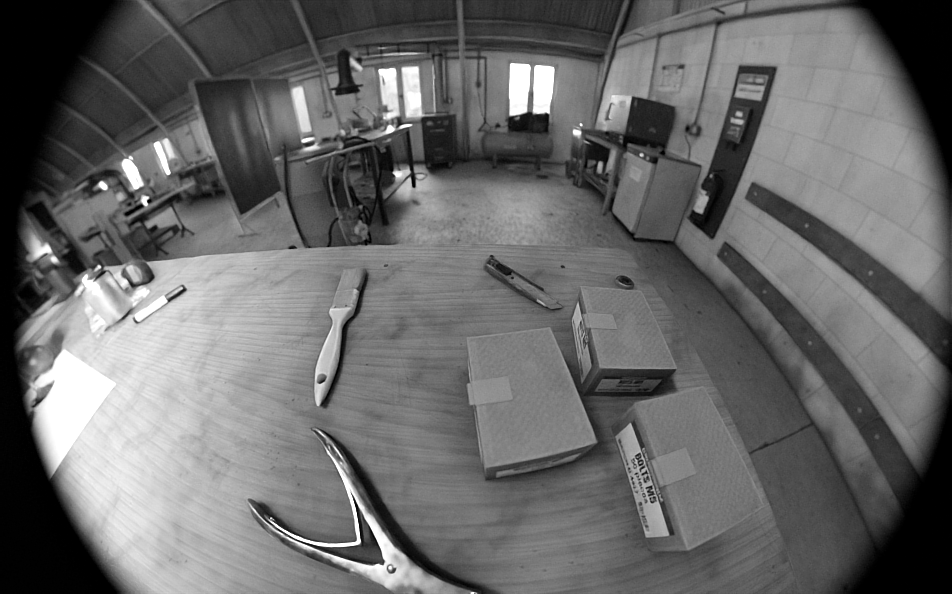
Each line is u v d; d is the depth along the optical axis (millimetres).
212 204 3772
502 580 131
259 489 157
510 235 2323
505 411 189
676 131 2098
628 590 116
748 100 1175
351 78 2140
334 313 320
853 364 655
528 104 4116
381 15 2552
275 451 188
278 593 98
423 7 2530
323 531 145
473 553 146
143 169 3715
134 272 345
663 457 153
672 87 1982
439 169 4198
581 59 3481
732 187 1525
